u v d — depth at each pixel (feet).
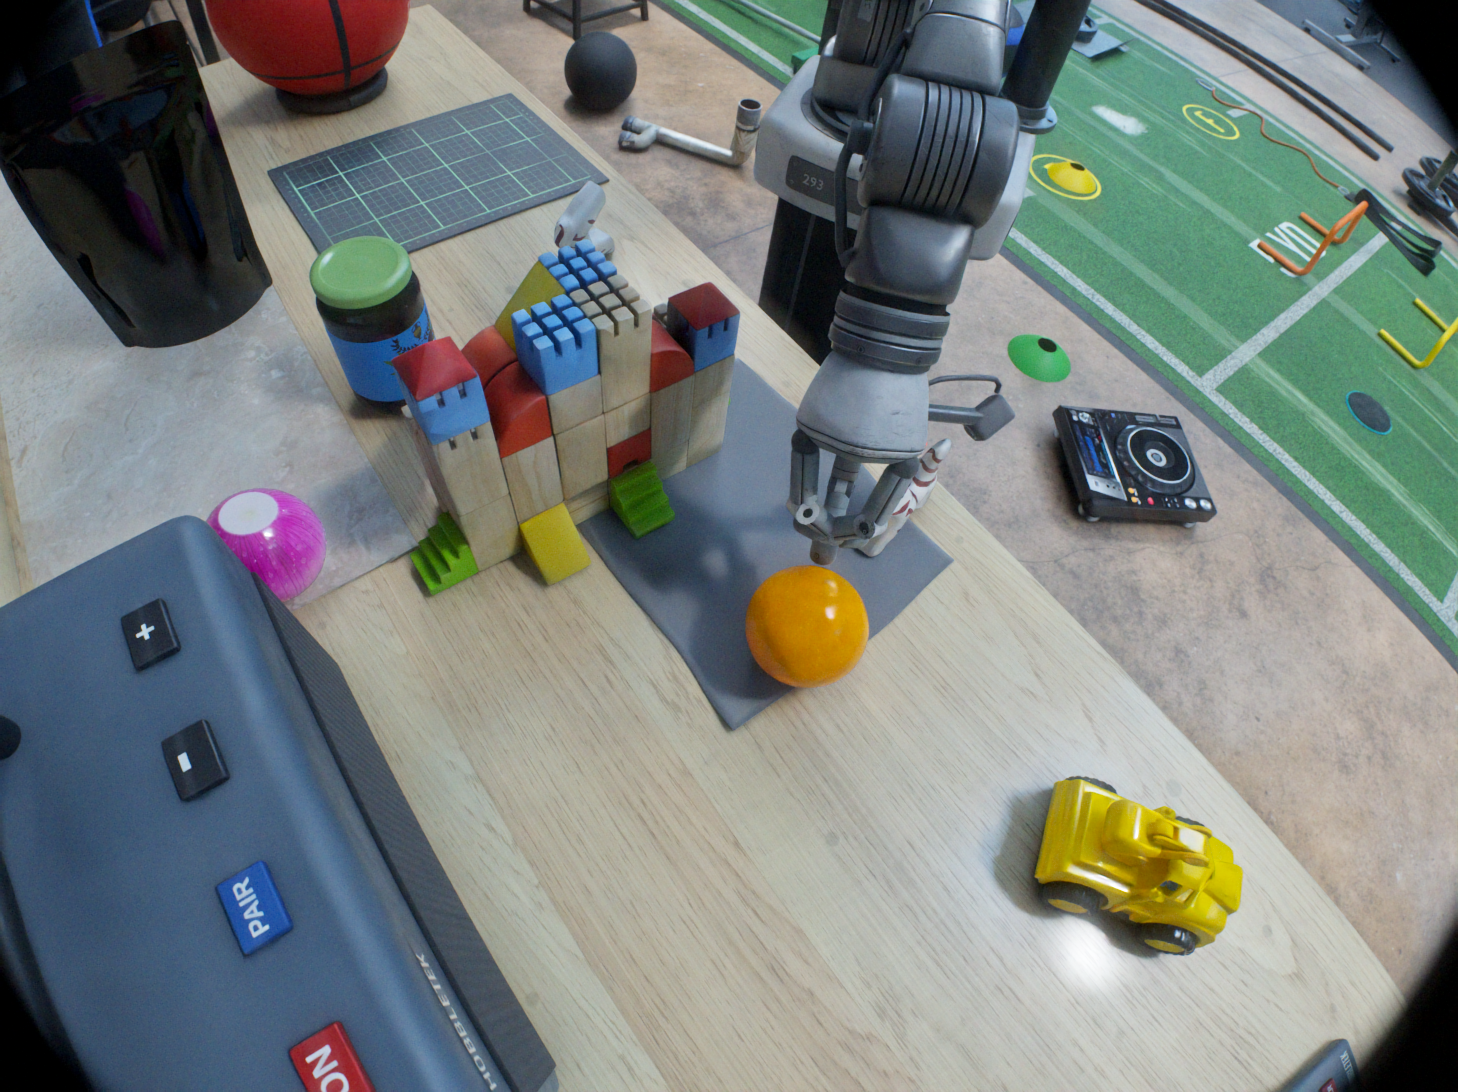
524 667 1.569
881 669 1.650
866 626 1.479
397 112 2.653
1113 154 8.870
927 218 1.116
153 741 0.825
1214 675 5.059
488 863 1.357
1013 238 7.543
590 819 1.420
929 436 5.973
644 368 1.476
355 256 1.604
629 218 2.415
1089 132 9.109
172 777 0.806
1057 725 1.619
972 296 6.989
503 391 1.386
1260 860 1.487
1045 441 6.080
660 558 1.739
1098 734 1.616
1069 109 9.402
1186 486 5.623
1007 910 1.400
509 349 1.424
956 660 1.680
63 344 1.905
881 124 1.038
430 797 1.409
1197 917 1.258
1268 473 6.174
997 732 1.597
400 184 2.395
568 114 8.014
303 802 0.819
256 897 0.742
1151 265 7.617
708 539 1.782
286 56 2.272
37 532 1.594
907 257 1.110
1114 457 5.718
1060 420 5.835
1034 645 1.721
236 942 0.725
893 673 1.648
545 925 1.311
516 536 1.646
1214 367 6.828
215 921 0.733
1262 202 8.807
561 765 1.469
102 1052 0.637
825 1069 1.227
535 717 1.515
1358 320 7.680
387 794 1.192
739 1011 1.267
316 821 0.813
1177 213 8.298
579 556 1.685
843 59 2.152
